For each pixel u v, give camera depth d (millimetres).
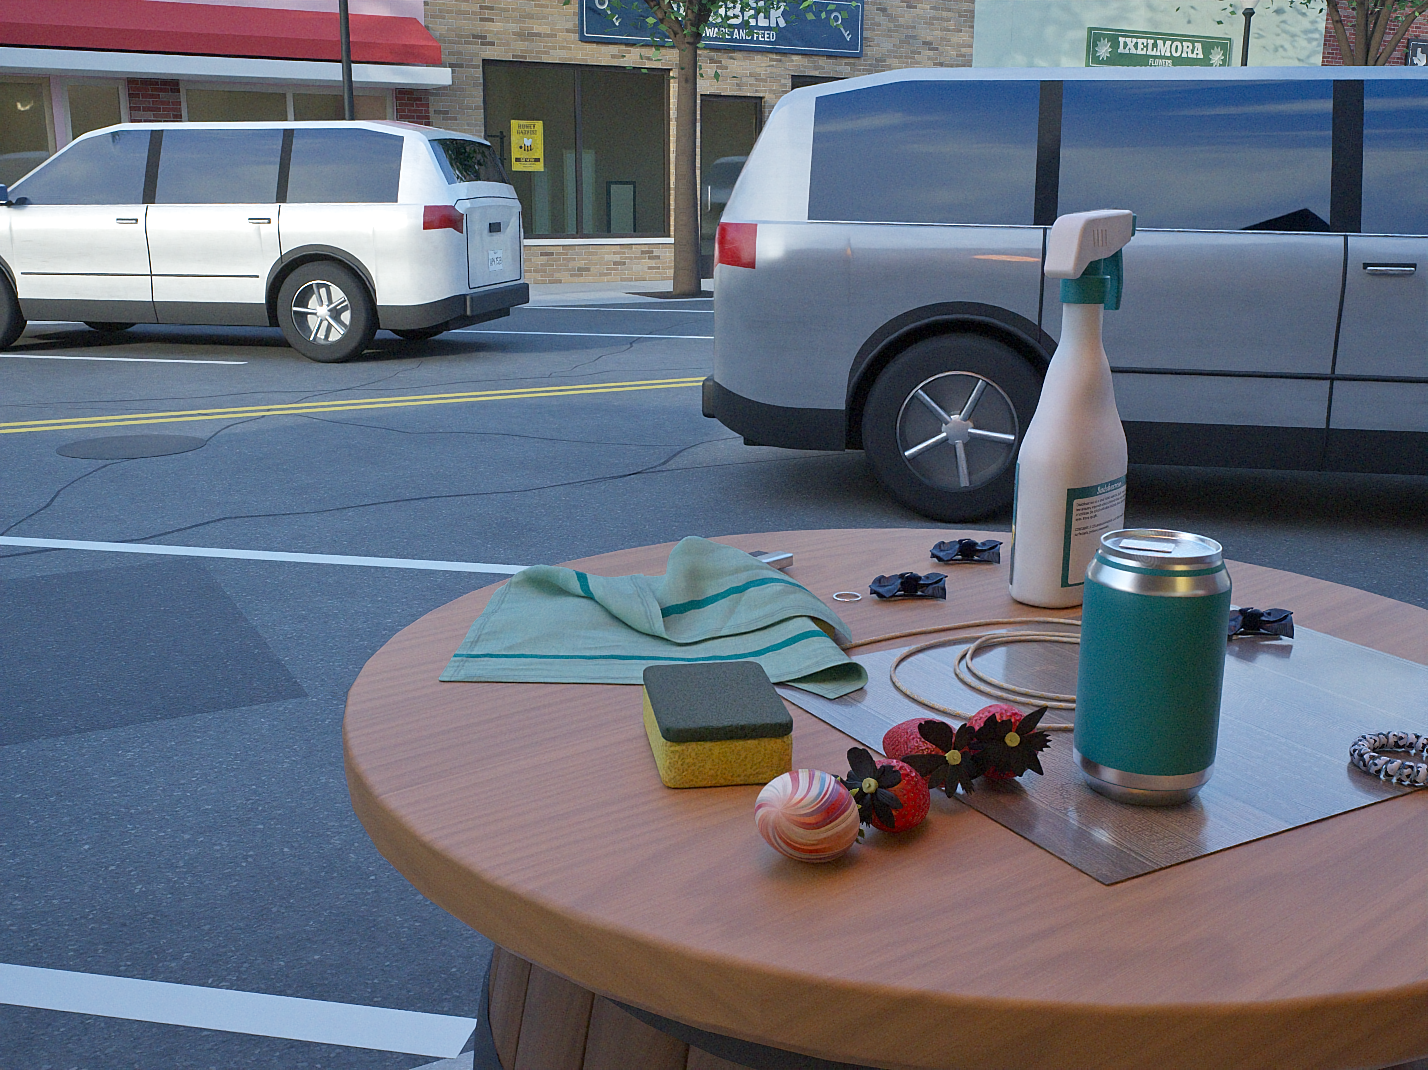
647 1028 692
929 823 653
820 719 781
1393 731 738
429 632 928
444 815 659
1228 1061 514
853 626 947
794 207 5162
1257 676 850
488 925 607
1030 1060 515
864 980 524
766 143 5233
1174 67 4999
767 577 930
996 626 949
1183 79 4963
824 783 605
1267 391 4930
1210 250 4861
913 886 594
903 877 602
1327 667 867
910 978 525
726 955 541
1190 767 659
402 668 859
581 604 949
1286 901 584
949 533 1204
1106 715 663
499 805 670
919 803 629
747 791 687
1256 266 4835
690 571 946
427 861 637
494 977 857
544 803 672
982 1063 517
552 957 584
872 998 521
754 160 5251
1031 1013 511
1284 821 655
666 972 552
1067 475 962
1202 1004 510
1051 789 688
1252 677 848
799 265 5138
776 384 5273
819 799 597
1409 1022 524
